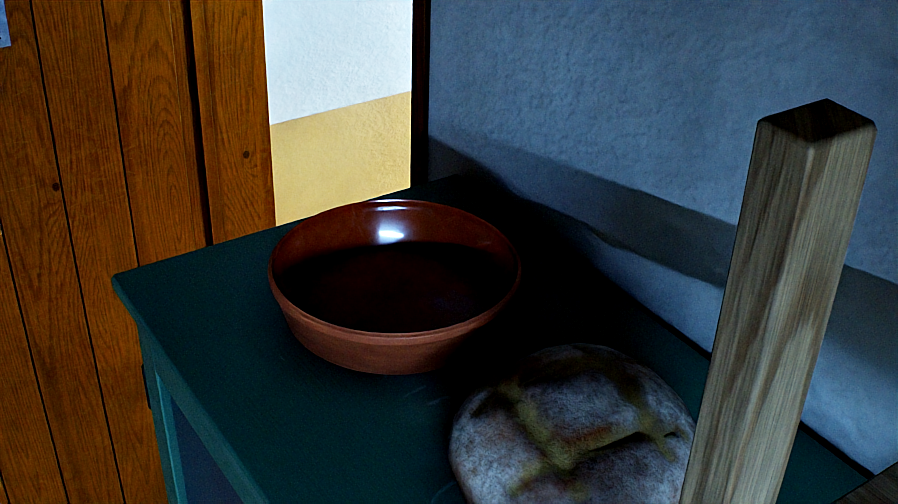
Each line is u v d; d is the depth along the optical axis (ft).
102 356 7.654
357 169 8.855
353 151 8.743
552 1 3.476
